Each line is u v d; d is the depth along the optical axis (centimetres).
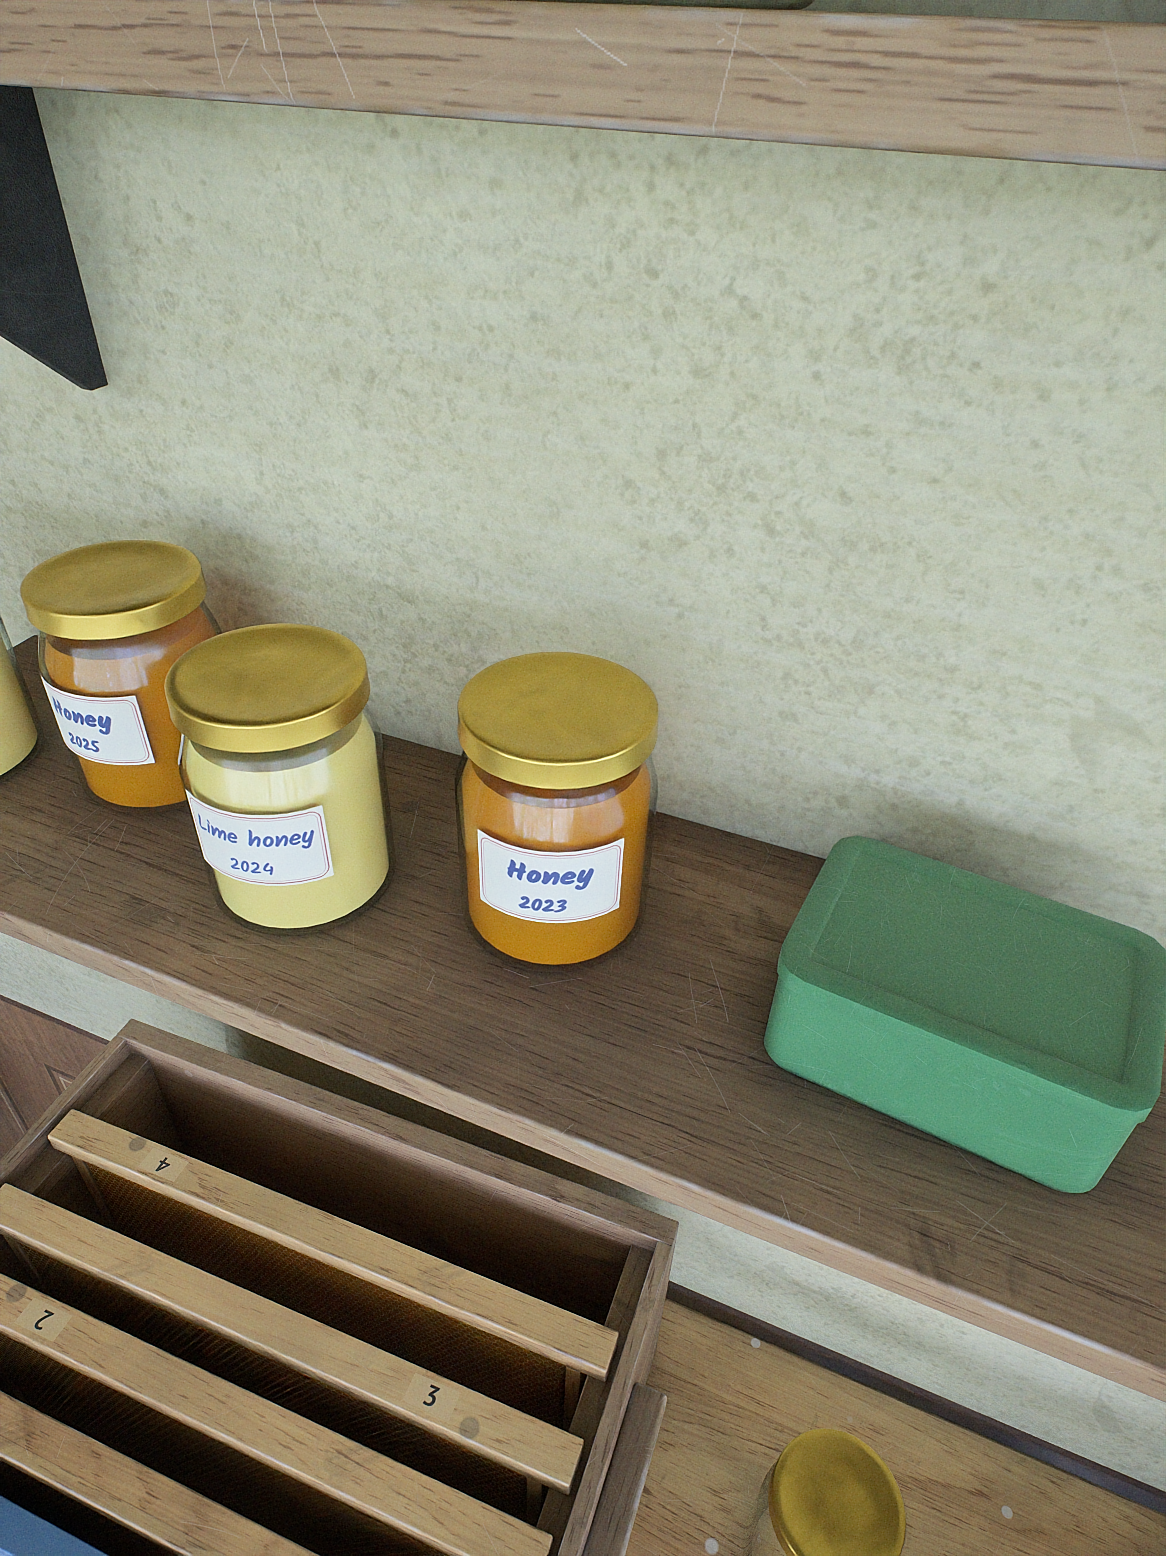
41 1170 69.3
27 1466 54.0
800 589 42.6
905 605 41.2
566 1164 77.6
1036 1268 34.0
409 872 48.7
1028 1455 73.3
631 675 41.6
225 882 43.6
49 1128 70.5
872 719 44.8
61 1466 54.1
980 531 38.3
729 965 44.5
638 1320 60.9
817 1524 59.7
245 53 19.4
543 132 36.4
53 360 47.9
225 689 40.0
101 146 43.7
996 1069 34.0
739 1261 75.7
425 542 49.0
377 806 44.1
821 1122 38.3
